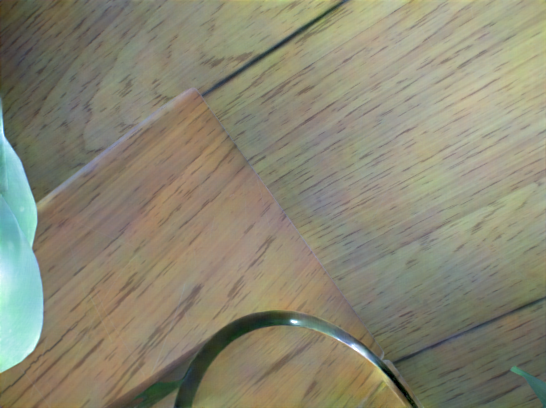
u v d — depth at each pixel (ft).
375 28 2.232
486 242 2.326
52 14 2.513
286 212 2.484
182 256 1.670
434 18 2.178
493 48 2.157
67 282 1.520
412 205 2.358
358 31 2.248
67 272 1.526
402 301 2.461
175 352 1.597
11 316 0.250
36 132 2.664
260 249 1.781
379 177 2.361
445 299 2.417
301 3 2.273
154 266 1.628
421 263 2.405
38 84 2.605
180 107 1.780
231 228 1.756
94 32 2.490
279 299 1.769
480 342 2.428
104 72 2.522
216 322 1.667
